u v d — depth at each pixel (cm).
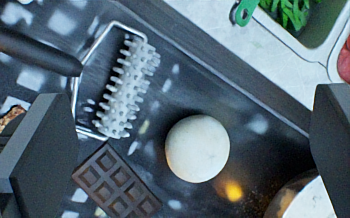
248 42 42.0
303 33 49.3
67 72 44.8
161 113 54.0
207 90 56.3
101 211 53.2
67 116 11.3
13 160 8.6
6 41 41.8
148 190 55.1
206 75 55.8
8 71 44.8
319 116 10.6
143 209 55.0
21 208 8.5
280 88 45.3
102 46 48.7
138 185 54.3
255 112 60.7
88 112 49.7
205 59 53.2
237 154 60.9
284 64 44.6
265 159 63.5
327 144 10.0
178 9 37.9
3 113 45.5
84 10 46.9
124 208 53.7
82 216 52.2
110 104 47.6
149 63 47.4
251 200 64.1
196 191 59.1
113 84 50.3
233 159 60.8
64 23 46.3
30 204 8.7
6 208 8.0
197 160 51.0
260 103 60.4
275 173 65.0
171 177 56.8
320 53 46.1
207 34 40.0
